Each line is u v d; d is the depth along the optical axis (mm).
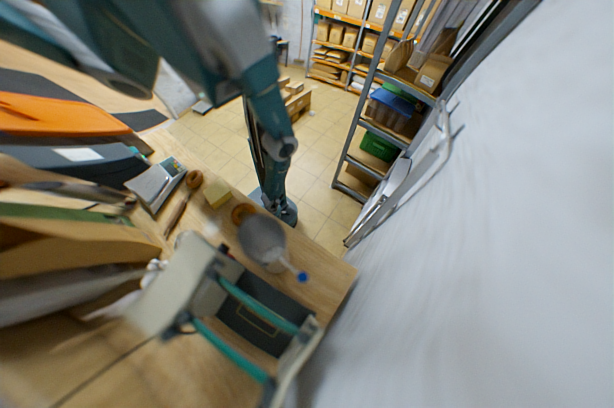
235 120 2210
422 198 494
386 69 736
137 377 372
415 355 152
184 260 295
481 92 360
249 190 1718
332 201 1774
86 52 426
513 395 101
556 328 100
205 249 317
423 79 658
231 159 1873
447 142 471
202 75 261
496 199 170
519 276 116
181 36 219
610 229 109
